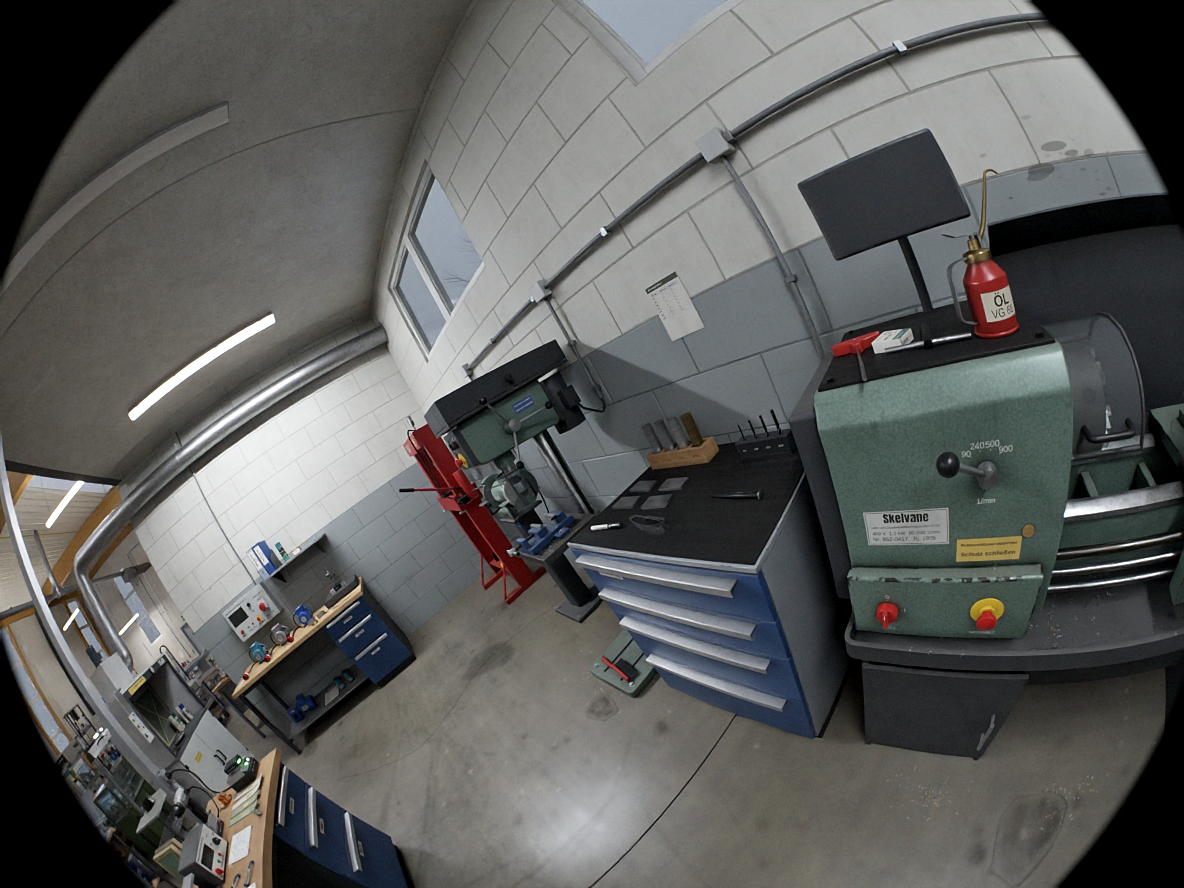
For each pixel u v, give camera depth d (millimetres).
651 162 900
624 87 765
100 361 701
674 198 936
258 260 1495
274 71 475
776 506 803
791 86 519
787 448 969
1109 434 156
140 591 5686
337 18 428
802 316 901
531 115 1007
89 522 3172
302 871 430
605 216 1125
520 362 1480
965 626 400
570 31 684
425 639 3184
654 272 1144
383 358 3599
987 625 338
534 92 929
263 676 1963
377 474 3473
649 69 702
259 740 2290
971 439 332
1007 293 258
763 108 605
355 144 1248
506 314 1823
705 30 513
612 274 1260
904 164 326
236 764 652
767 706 886
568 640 2259
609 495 2118
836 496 571
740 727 1163
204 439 2153
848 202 434
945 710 495
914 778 573
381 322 3350
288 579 2739
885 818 520
